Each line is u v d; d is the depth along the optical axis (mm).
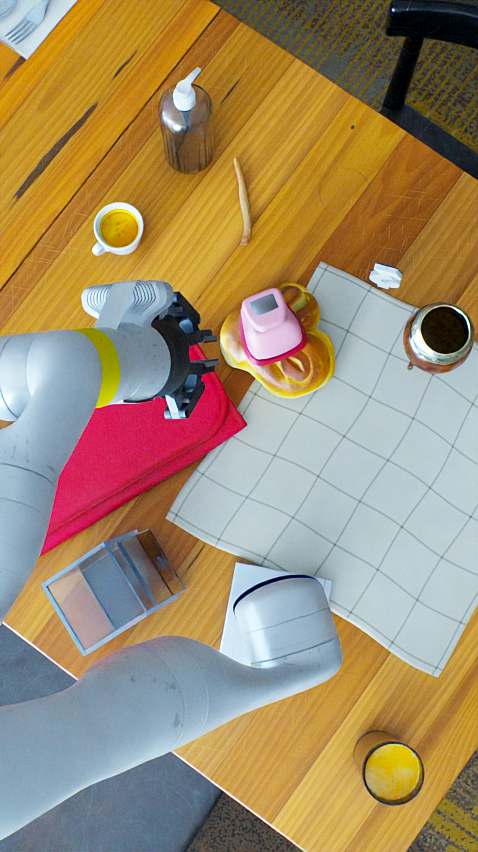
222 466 1364
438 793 1302
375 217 1413
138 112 1440
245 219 1405
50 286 1402
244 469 1363
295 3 2257
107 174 1425
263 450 1367
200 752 1312
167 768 1575
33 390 813
